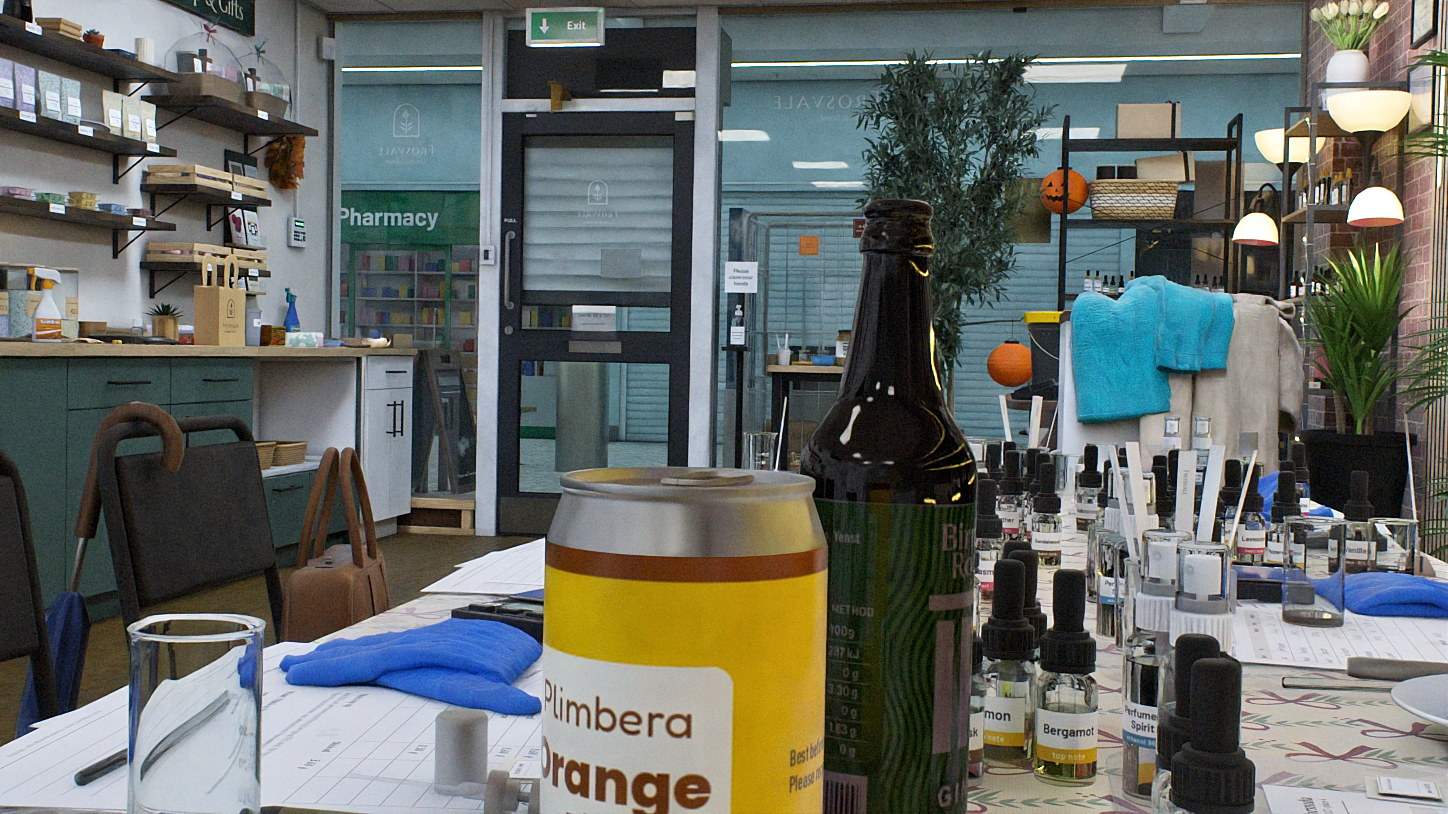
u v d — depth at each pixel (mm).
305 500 6460
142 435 1800
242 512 1997
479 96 16000
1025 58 6520
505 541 7412
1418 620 1050
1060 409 4663
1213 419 4290
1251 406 4282
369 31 14573
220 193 6235
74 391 4848
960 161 6227
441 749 594
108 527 1712
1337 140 6310
